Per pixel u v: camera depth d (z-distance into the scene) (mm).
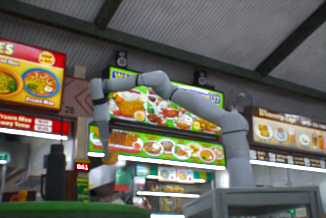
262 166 9386
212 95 6152
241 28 5755
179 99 1725
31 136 6479
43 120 4819
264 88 7119
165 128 5546
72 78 5114
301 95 7097
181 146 5892
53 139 5542
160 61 5946
